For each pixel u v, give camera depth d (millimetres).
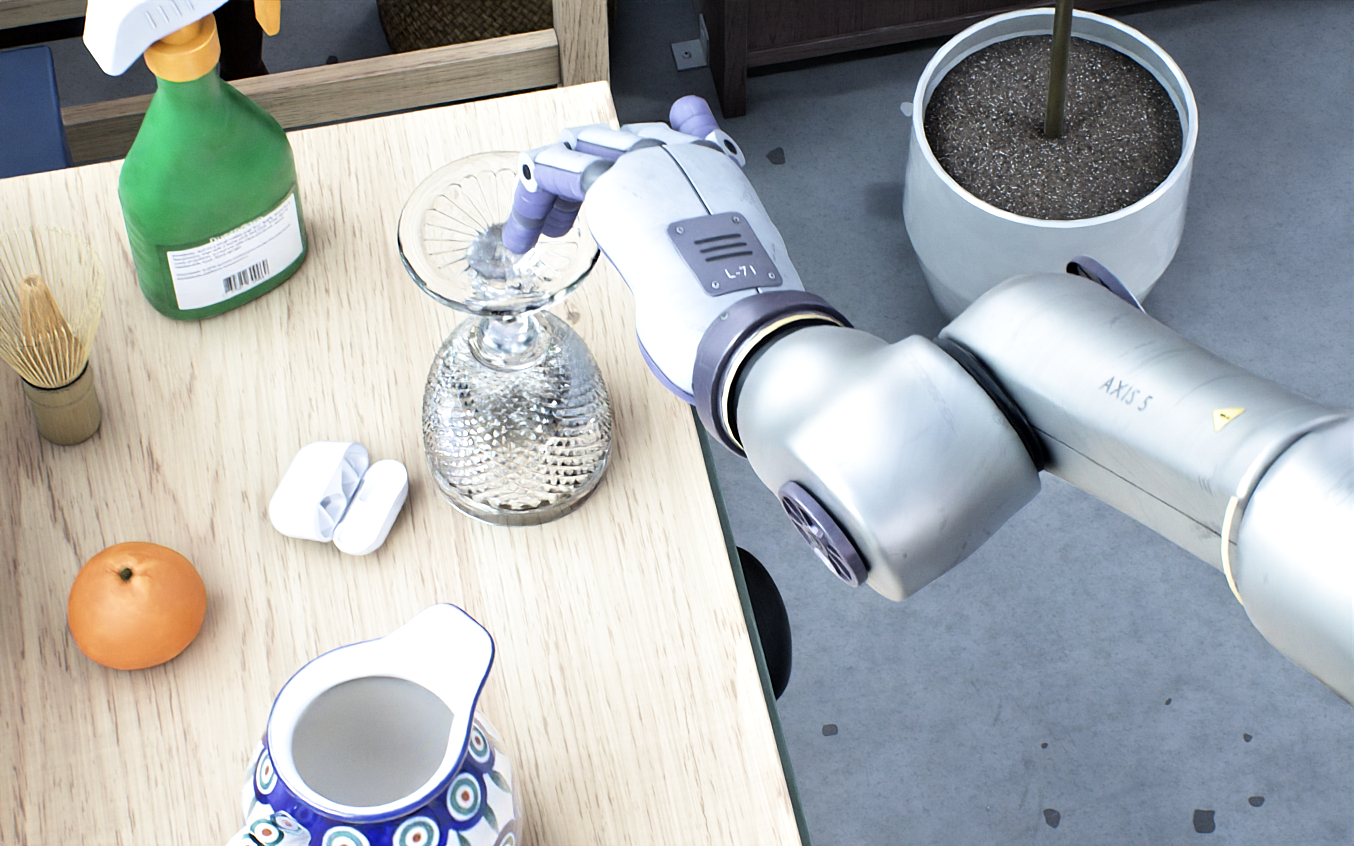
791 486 1254
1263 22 2900
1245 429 1117
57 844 1543
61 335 1630
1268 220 2789
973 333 1251
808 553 2625
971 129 2614
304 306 1699
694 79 2873
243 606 1607
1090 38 2663
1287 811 2505
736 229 1368
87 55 2893
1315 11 2905
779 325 1309
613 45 2893
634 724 1572
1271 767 2525
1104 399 1180
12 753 1567
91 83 2877
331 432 1659
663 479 1643
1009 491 1247
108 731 1573
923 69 2876
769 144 2836
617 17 2910
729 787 1554
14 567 1620
